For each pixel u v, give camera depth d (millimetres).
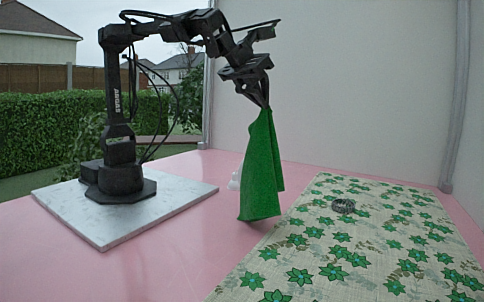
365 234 527
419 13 782
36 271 327
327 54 1005
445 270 372
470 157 657
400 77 878
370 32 898
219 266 415
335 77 1009
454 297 301
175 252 445
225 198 715
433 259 411
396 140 931
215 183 833
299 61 1071
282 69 1116
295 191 794
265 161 518
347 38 950
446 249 440
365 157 1008
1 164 2742
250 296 345
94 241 420
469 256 403
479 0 567
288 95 1127
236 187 780
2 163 2755
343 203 690
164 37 453
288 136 1163
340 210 635
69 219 483
